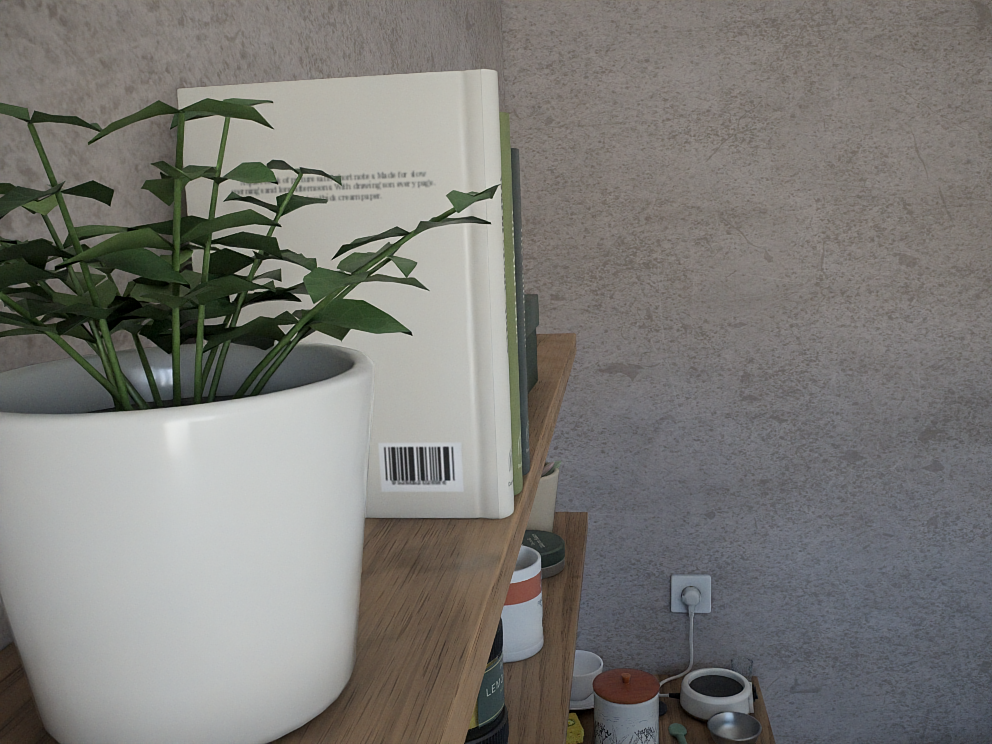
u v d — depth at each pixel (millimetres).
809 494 1857
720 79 1737
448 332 422
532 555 894
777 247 1779
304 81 410
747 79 1731
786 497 1864
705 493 1884
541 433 593
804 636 1912
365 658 306
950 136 1704
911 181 1727
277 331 278
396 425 433
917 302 1765
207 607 234
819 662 1918
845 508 1853
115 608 229
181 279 227
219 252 296
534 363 741
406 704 277
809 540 1874
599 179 1798
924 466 1819
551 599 991
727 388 1840
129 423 216
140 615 230
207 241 253
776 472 1858
